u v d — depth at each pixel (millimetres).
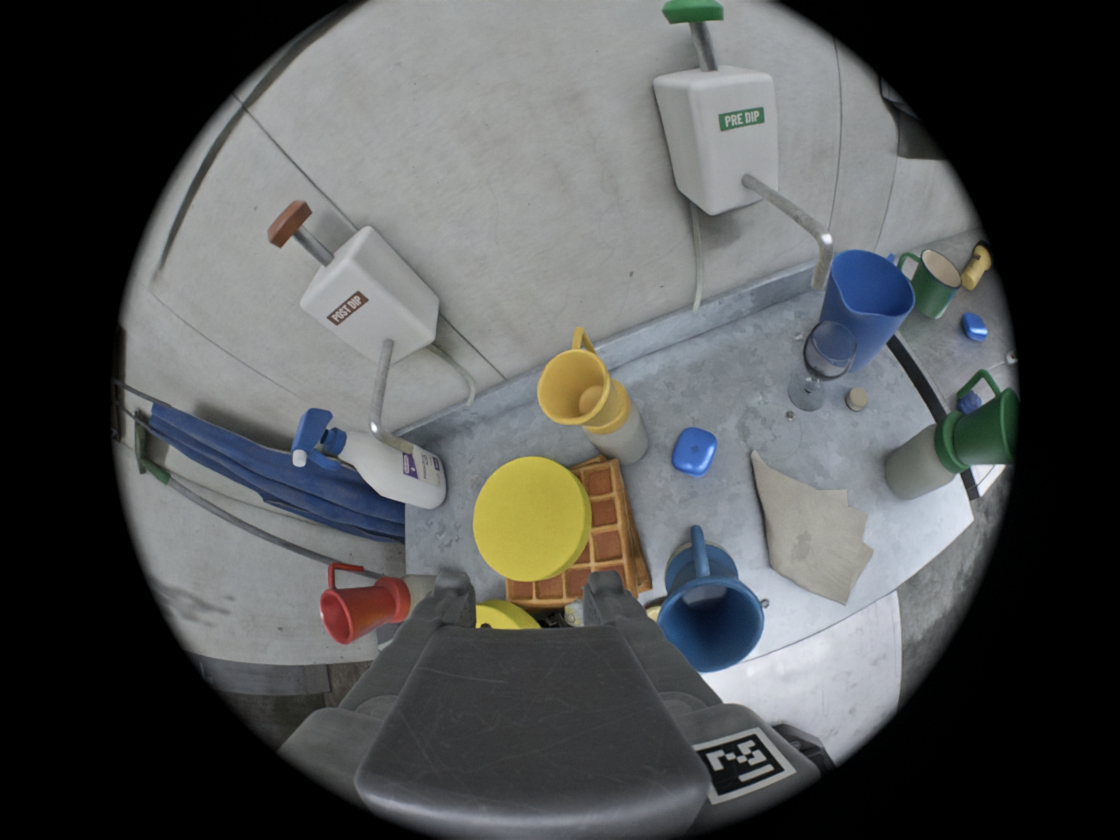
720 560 211
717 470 357
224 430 341
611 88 181
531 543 329
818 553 259
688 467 350
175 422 262
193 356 263
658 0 108
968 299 248
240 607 525
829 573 244
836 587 230
